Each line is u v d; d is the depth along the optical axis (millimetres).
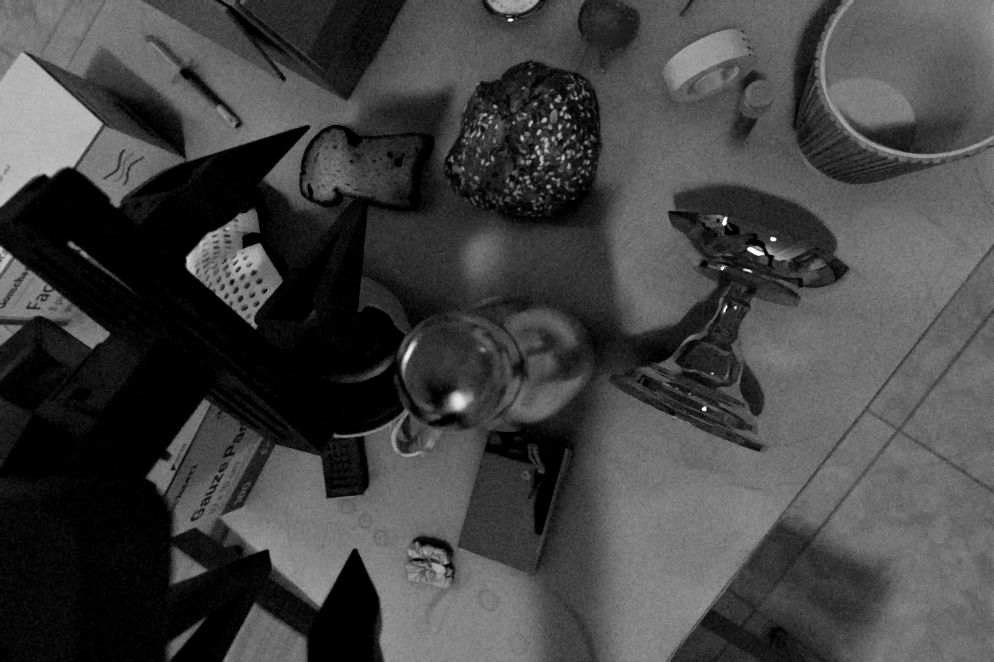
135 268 230
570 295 457
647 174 446
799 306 419
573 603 449
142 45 557
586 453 450
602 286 451
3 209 209
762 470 421
